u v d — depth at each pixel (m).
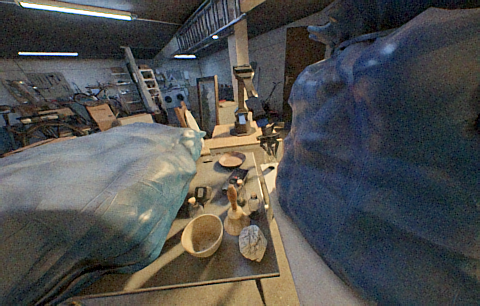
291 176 0.410
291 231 0.424
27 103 4.791
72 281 0.255
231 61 2.317
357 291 0.265
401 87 0.122
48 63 4.972
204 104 2.631
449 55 0.103
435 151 0.136
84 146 0.449
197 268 0.334
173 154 0.437
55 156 0.380
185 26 2.885
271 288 0.830
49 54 4.413
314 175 0.321
